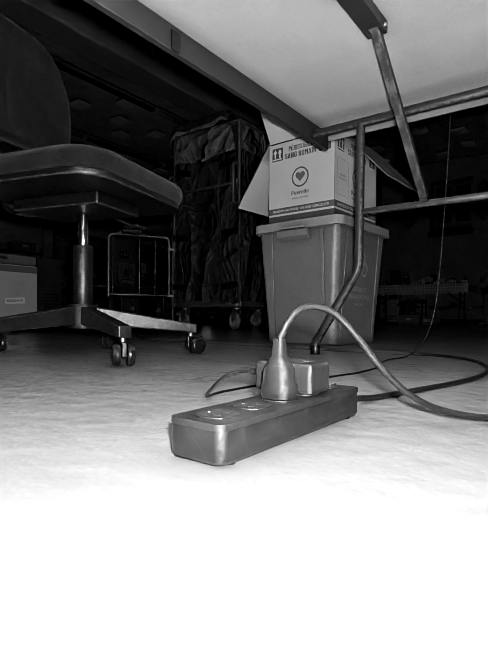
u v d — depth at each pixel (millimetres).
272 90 1213
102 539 233
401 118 1049
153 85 6689
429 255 12315
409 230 12619
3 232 10232
